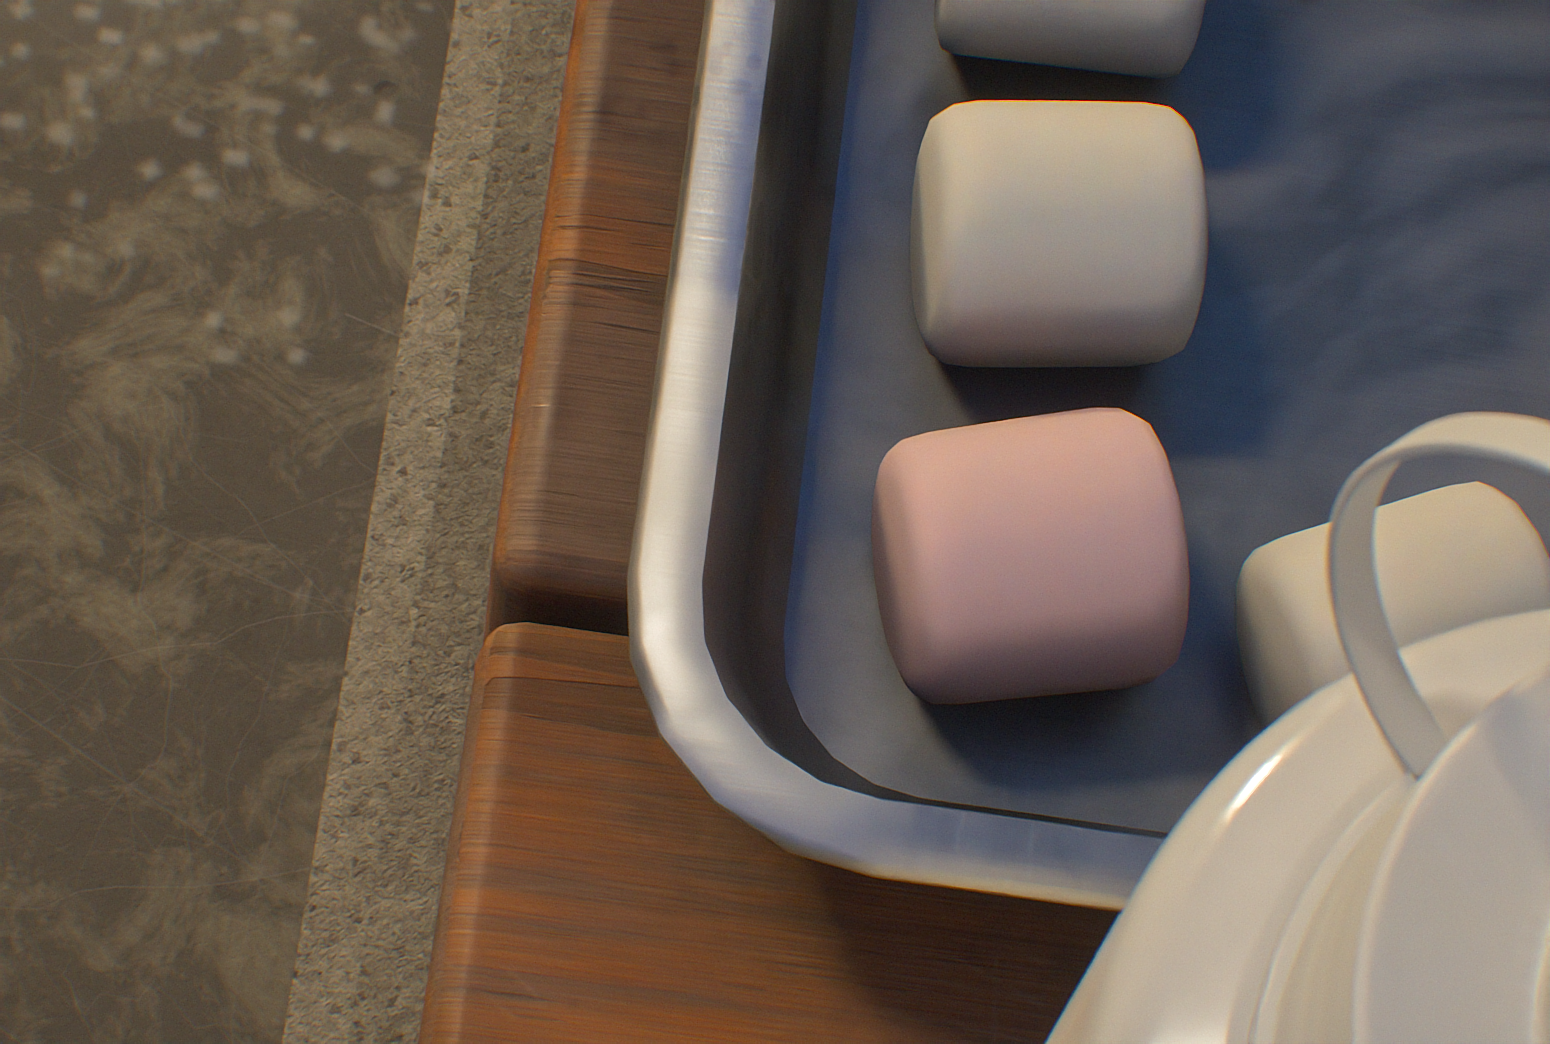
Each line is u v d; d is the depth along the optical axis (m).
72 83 1.000
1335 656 0.415
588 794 0.434
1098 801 0.436
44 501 0.952
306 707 0.938
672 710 0.407
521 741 0.436
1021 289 0.434
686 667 0.409
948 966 0.430
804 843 0.403
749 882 0.432
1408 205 0.471
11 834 0.917
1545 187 0.474
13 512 0.950
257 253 0.985
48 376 0.966
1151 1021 0.219
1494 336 0.465
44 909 0.911
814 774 0.431
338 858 0.921
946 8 0.455
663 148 0.468
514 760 0.435
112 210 0.986
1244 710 0.442
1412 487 0.456
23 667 0.934
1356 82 0.477
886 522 0.429
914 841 0.404
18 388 0.964
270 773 0.930
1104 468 0.420
